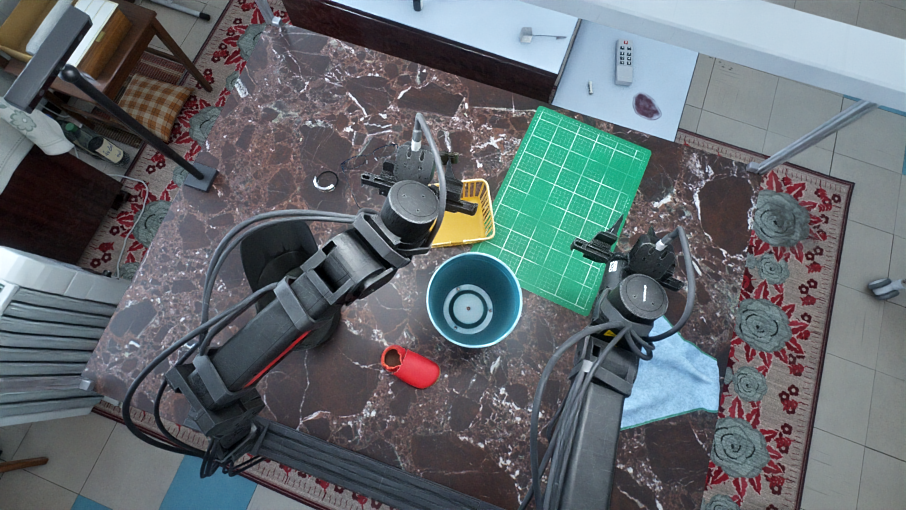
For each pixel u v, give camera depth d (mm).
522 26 1298
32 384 824
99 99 733
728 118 2012
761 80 2062
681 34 265
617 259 651
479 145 1085
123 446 1662
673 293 998
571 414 465
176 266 1008
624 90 1419
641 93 1417
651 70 1438
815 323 1781
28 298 1208
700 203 1051
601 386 550
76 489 1626
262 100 1113
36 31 1497
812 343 1761
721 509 1614
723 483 1635
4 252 1188
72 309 1354
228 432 567
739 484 1634
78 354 1424
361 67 1138
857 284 1827
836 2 2171
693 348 954
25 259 1188
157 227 1867
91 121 1987
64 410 1464
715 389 912
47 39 635
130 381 946
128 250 1842
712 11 263
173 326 975
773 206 1902
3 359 1198
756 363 1741
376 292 995
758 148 1976
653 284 559
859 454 1667
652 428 928
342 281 497
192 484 1632
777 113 2019
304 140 1087
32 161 1443
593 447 511
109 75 1531
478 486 899
